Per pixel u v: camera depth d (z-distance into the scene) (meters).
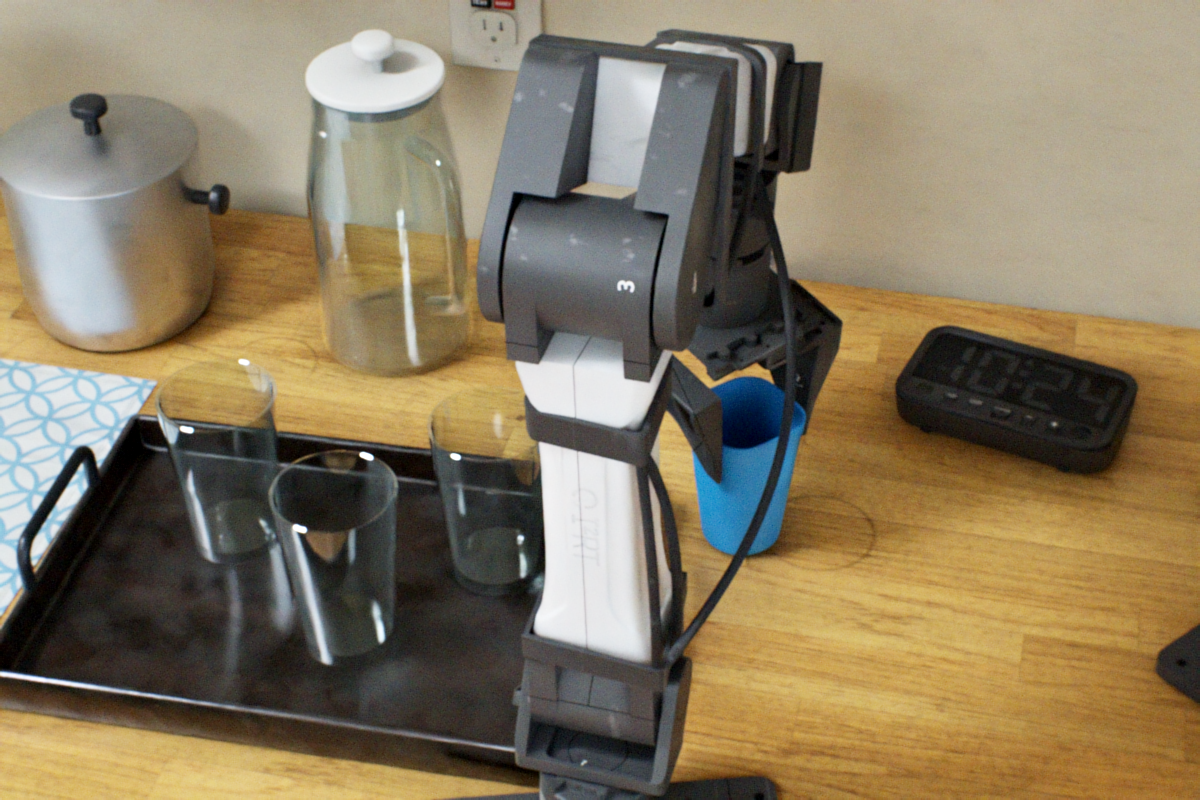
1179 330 1.525
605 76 0.944
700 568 1.332
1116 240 1.519
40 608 1.296
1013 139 1.490
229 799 1.187
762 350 1.234
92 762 1.211
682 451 1.425
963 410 1.404
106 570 1.333
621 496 0.979
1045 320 1.537
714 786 1.175
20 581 1.331
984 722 1.224
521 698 1.094
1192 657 1.249
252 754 1.214
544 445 0.973
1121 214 1.506
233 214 1.667
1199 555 1.335
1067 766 1.197
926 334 1.471
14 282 1.597
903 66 1.476
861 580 1.321
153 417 1.415
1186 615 1.292
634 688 1.053
